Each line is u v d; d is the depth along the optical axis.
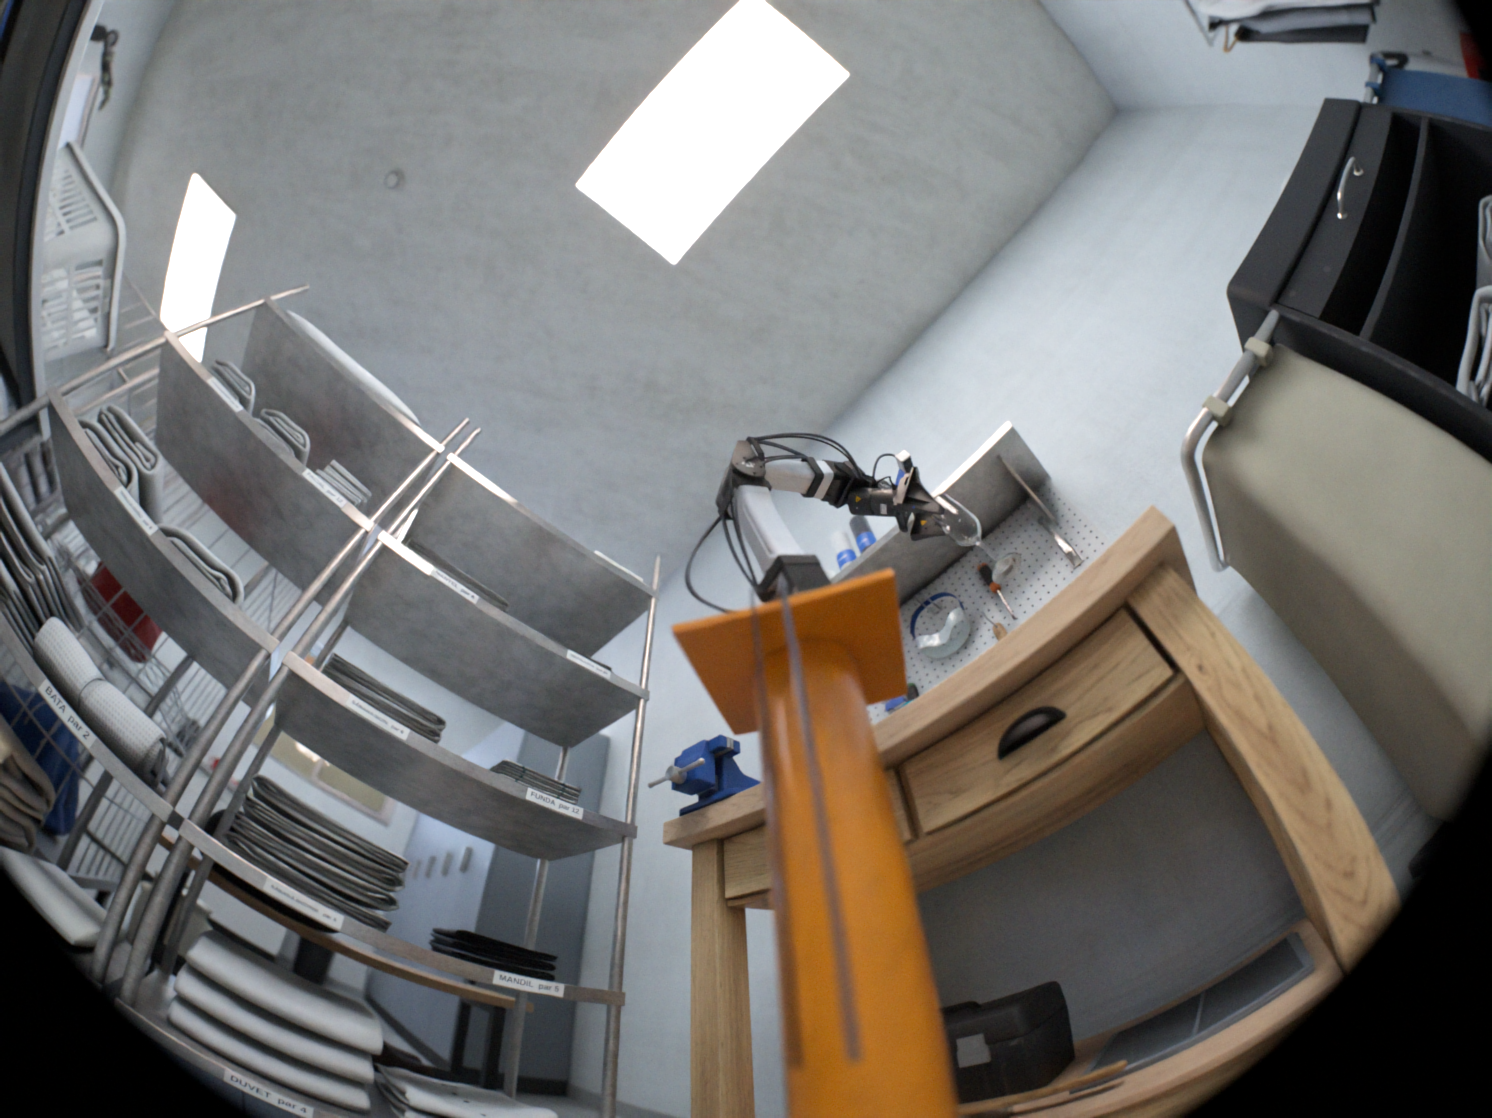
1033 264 1.816
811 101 1.835
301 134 1.756
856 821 0.297
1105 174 1.659
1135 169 1.486
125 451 0.500
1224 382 0.449
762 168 1.960
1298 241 0.371
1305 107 0.670
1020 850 0.611
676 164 1.946
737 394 2.406
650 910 1.121
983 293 2.027
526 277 2.151
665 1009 0.740
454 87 1.763
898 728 0.566
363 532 0.852
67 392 0.387
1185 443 0.481
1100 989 0.249
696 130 1.887
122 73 1.098
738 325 2.267
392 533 0.911
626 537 2.752
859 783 0.331
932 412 1.850
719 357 2.329
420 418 2.431
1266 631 0.476
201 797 0.279
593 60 1.761
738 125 1.881
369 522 0.878
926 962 0.186
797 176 1.993
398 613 0.960
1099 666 0.438
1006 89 1.784
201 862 0.294
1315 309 0.332
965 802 0.452
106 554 0.483
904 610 1.322
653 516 2.693
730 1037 0.336
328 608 0.677
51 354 0.420
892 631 0.487
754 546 0.716
